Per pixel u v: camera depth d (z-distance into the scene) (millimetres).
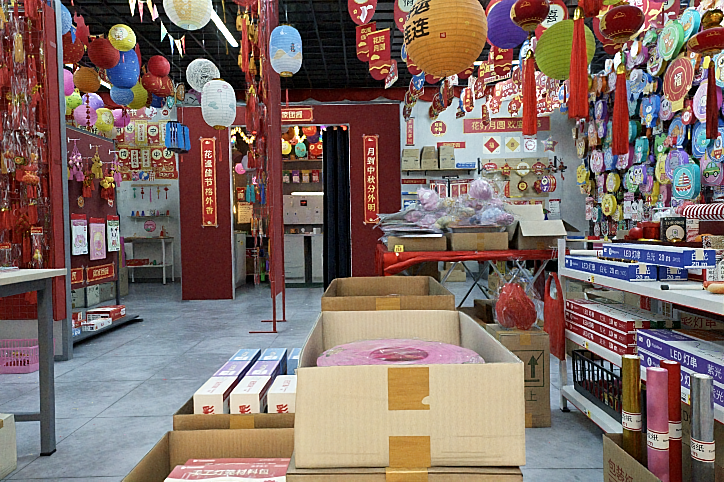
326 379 596
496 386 593
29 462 2063
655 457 1360
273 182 4572
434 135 8774
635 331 1888
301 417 596
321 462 596
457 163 8586
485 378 593
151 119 8785
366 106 6379
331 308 1025
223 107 3701
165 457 976
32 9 3481
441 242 3458
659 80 4666
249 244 8834
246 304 6112
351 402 595
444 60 2521
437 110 7691
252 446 997
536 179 8774
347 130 6512
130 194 8821
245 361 1288
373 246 6421
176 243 8838
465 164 8552
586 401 2287
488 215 3524
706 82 3920
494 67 4627
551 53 2671
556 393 2756
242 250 8050
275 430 995
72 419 2512
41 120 3556
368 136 6387
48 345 2112
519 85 6512
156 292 7440
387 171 6398
